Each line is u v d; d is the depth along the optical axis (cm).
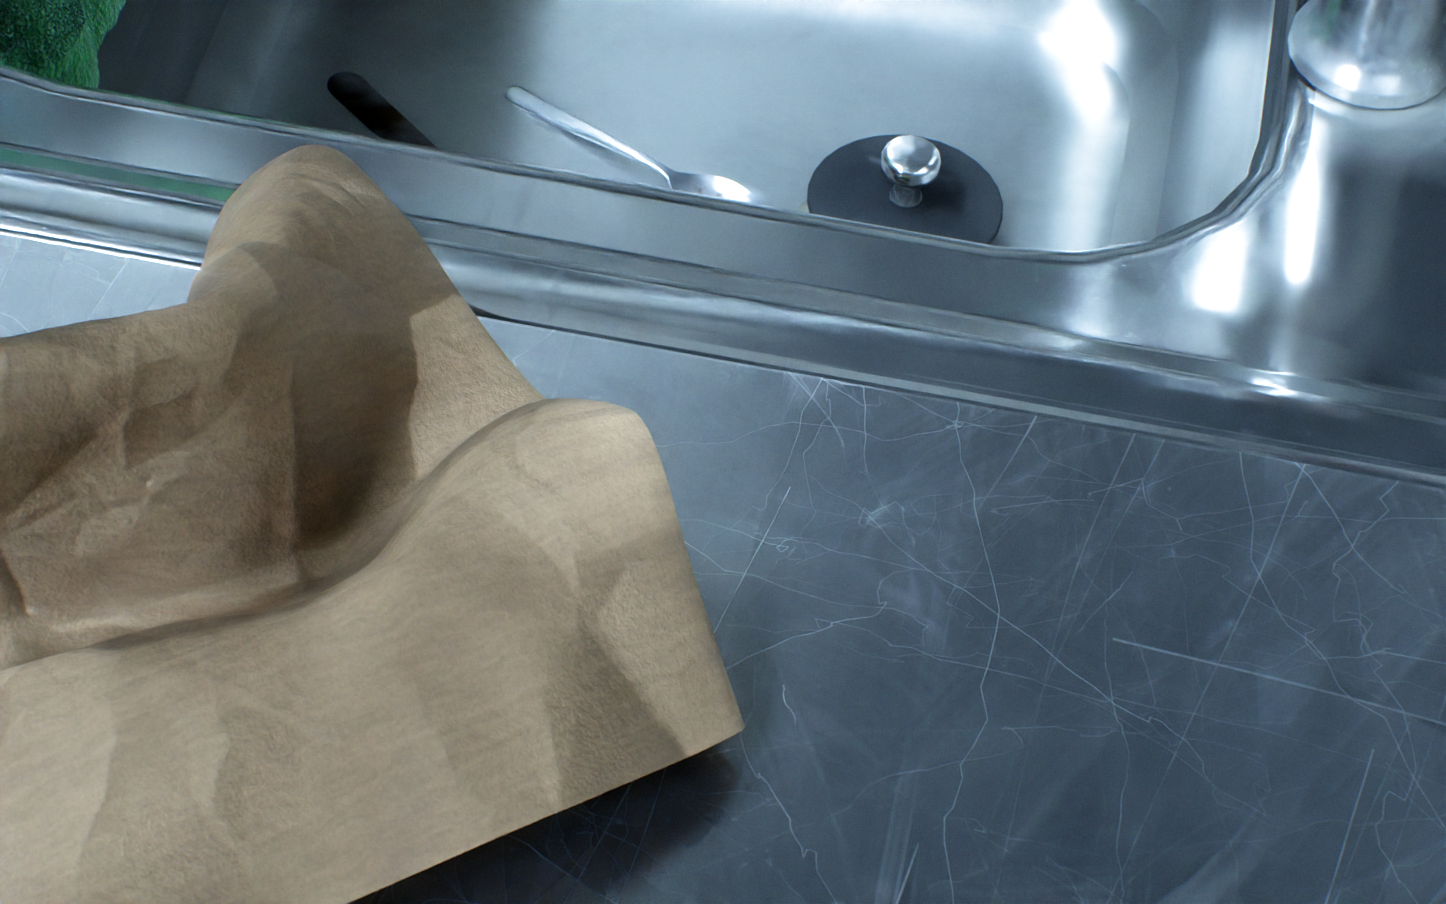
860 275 83.5
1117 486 78.5
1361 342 83.1
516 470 71.0
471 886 69.9
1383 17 87.4
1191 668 75.0
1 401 70.1
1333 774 73.3
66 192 82.7
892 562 76.5
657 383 79.7
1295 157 87.5
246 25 122.4
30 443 70.6
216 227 81.3
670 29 127.0
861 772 72.5
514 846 70.6
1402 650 75.8
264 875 67.0
